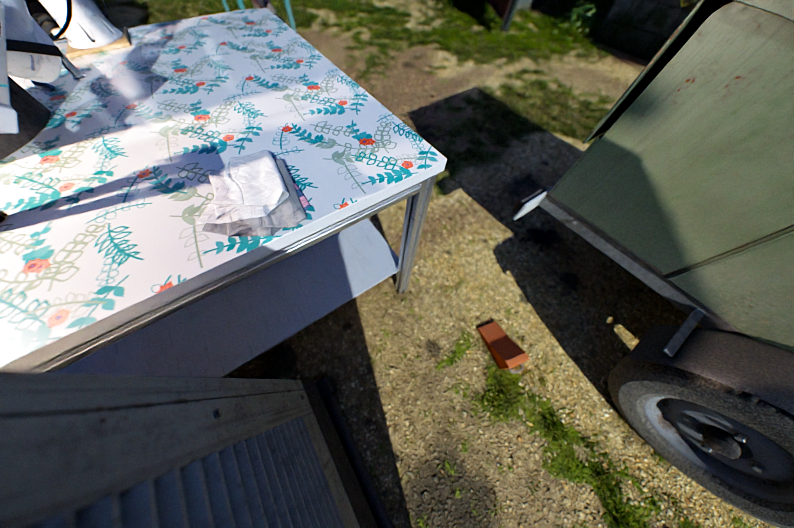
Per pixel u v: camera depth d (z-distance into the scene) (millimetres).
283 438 483
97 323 324
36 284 347
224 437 334
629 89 651
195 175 473
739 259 642
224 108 604
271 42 832
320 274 1048
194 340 897
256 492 329
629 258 869
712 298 726
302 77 700
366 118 592
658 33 2699
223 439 331
